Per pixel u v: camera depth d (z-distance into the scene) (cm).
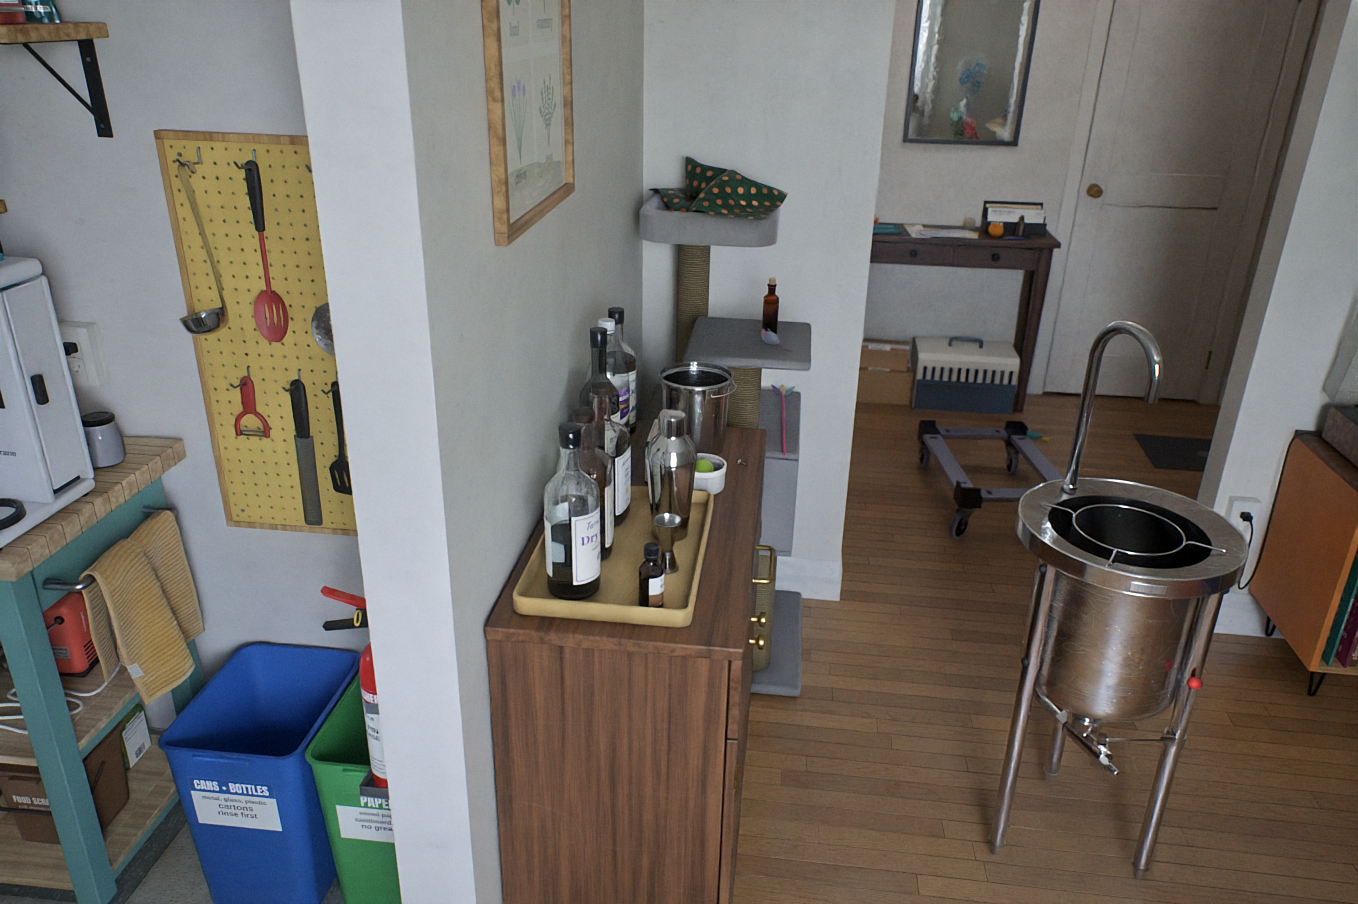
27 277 163.3
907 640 303.1
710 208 241.3
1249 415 283.4
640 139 267.4
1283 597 282.6
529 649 149.8
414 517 131.2
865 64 258.6
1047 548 193.3
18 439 167.6
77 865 192.0
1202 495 303.9
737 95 265.2
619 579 159.5
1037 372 490.7
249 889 207.5
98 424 188.3
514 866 167.9
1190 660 199.8
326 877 212.8
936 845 230.2
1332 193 258.1
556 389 189.2
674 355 296.2
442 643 138.8
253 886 207.0
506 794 161.8
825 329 287.7
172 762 194.0
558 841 164.5
